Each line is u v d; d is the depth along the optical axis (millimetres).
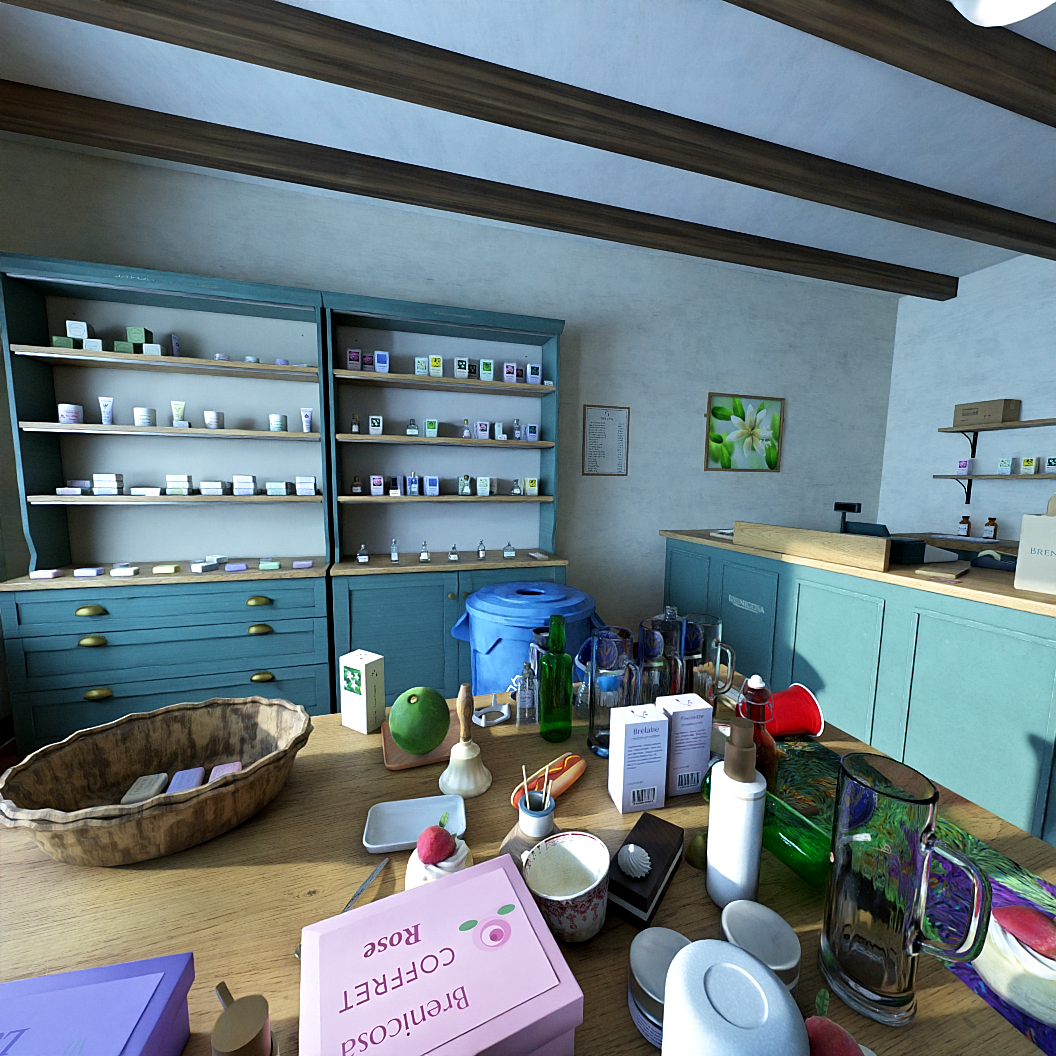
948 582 1556
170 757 721
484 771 711
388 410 2553
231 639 2077
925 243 2758
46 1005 343
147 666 1992
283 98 1757
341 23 1454
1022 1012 408
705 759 692
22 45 1553
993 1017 406
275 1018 399
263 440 2390
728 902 501
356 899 503
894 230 2621
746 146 1920
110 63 1617
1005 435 2983
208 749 743
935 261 2978
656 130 1797
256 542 2432
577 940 455
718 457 3244
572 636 1871
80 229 2098
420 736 717
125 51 1570
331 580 2370
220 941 464
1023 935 423
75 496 1986
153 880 533
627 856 501
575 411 2898
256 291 2071
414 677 2343
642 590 3187
